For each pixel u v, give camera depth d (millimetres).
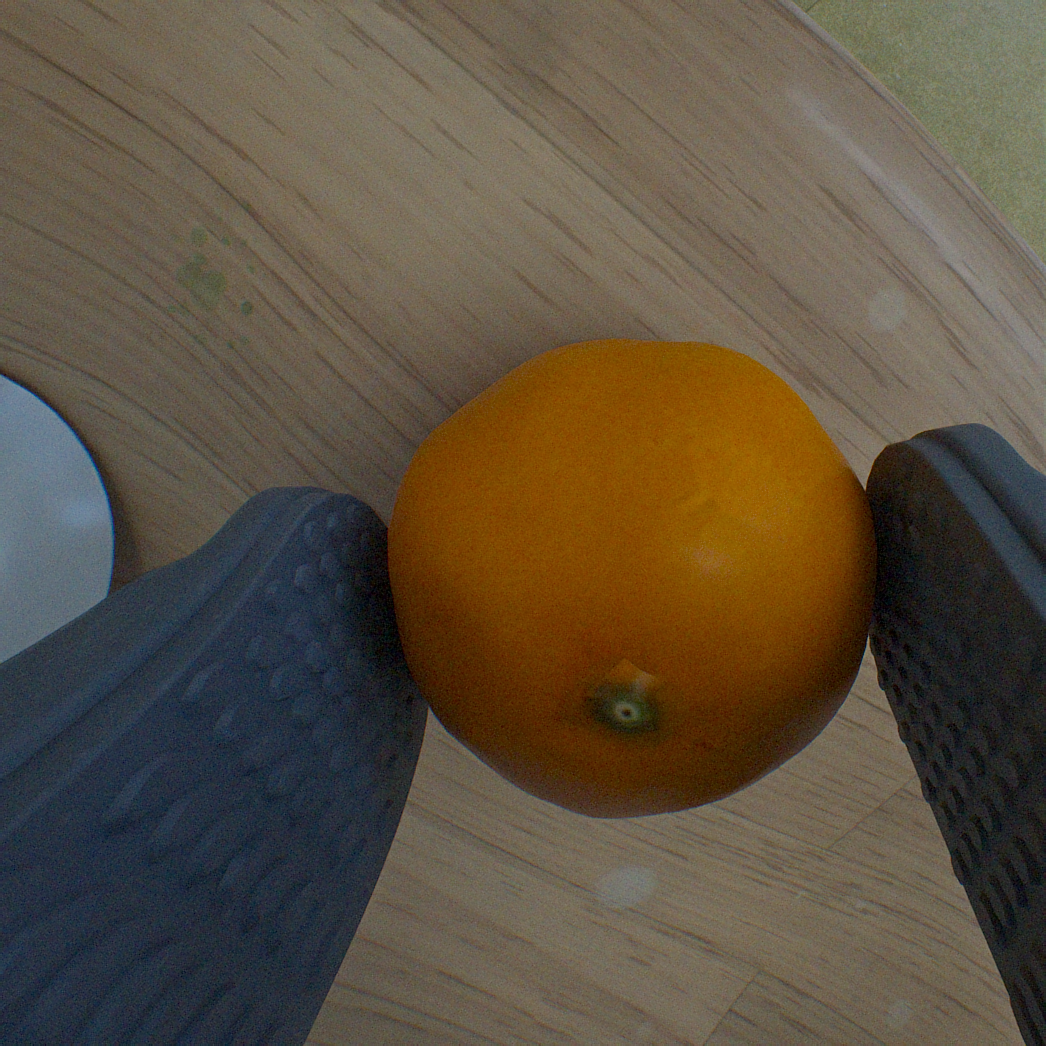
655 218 89
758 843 110
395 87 80
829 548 51
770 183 91
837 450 65
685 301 91
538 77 83
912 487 58
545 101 84
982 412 102
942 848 120
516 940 105
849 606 52
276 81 76
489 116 83
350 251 82
